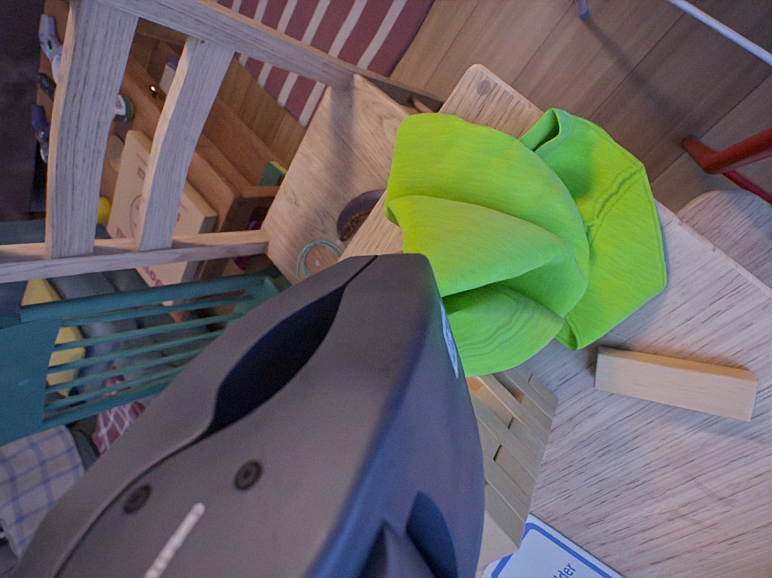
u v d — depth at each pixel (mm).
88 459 1511
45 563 67
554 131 220
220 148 1291
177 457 76
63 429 1513
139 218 590
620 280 223
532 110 244
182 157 560
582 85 846
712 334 222
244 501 64
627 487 265
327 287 119
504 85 249
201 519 64
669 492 252
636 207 218
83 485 79
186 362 1465
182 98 488
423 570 84
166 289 684
